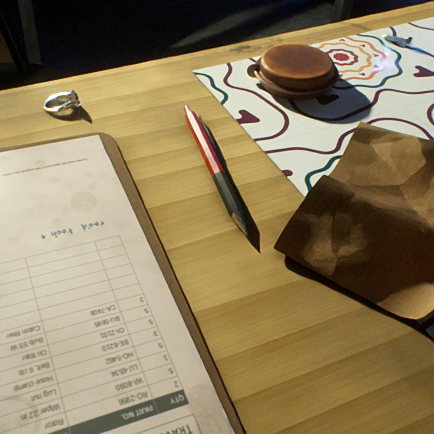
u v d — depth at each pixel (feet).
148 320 1.144
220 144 1.561
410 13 2.119
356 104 1.706
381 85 1.781
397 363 1.122
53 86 1.713
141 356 1.088
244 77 1.782
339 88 1.761
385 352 1.138
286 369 1.102
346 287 1.227
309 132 1.605
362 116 1.667
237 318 1.177
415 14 2.115
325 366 1.110
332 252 1.252
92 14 8.429
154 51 7.816
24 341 1.101
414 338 1.163
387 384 1.091
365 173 1.486
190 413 1.016
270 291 1.227
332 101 1.712
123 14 8.473
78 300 1.170
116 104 1.666
